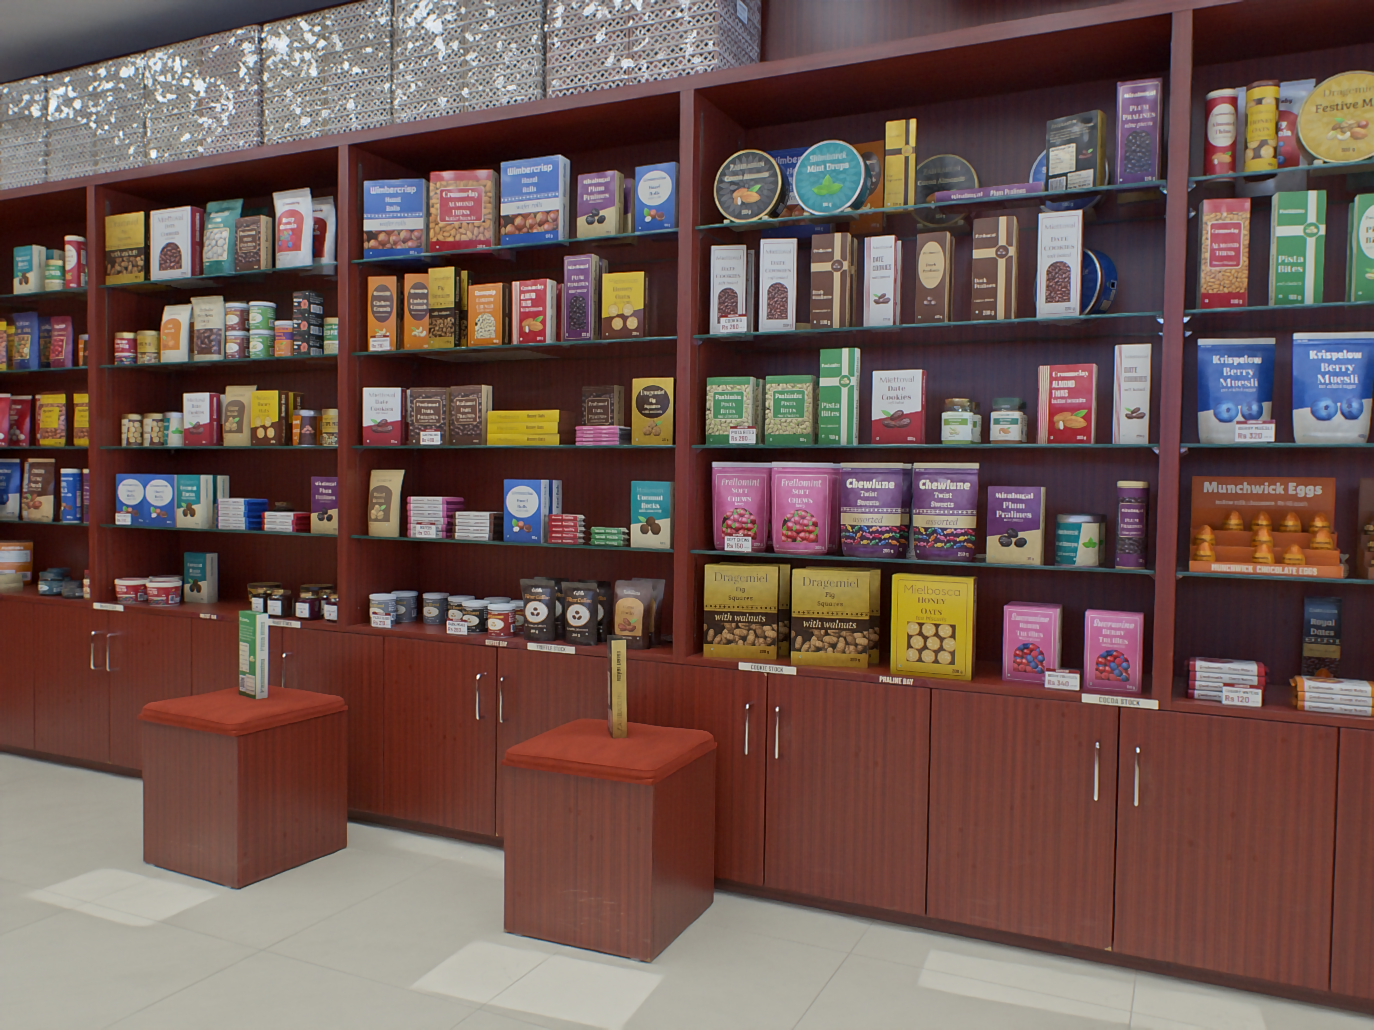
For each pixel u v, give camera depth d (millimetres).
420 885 2929
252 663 3066
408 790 3326
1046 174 2547
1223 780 2345
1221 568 2355
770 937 2626
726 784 2859
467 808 3230
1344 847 2250
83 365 3974
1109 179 2687
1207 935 2367
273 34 3527
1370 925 2234
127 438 3930
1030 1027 2206
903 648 2675
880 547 2704
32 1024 2161
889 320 2669
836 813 2729
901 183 2675
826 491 2812
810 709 2752
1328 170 2289
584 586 3089
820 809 2747
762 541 2918
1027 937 2581
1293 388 2322
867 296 2691
